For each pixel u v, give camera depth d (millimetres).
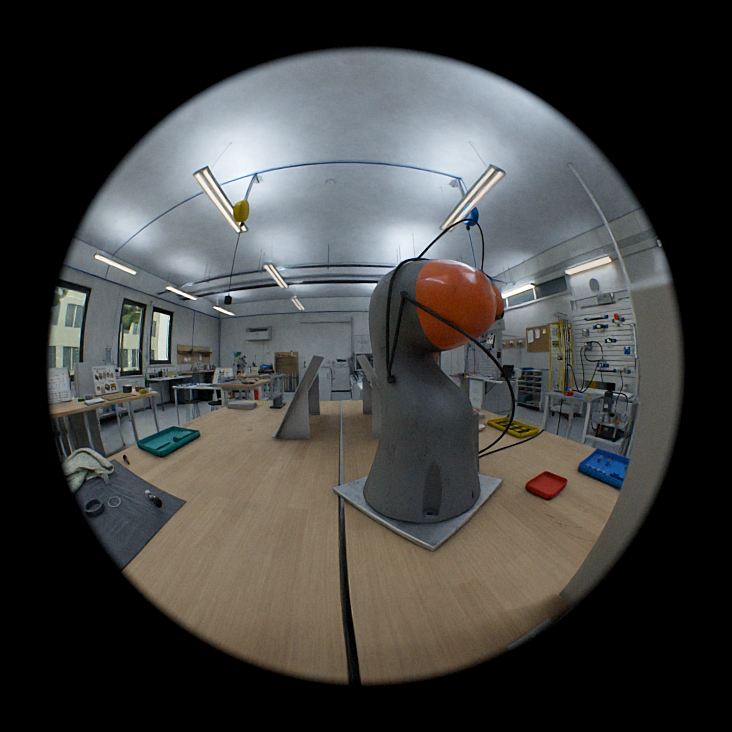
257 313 8743
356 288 8012
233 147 1181
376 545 278
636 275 876
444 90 476
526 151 979
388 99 789
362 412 1265
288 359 8867
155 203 1328
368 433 887
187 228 2613
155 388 4351
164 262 3436
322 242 4455
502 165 1543
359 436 852
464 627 68
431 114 962
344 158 1956
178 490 319
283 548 252
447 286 314
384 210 3298
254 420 1031
